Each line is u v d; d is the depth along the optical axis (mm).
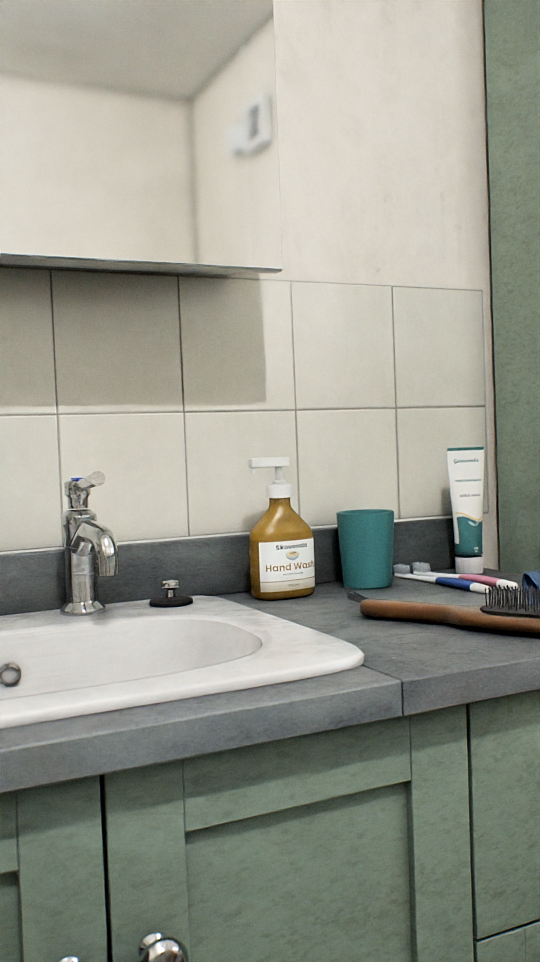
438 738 721
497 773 748
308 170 1169
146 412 1080
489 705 743
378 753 697
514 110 1221
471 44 1277
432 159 1252
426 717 716
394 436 1231
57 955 593
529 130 1197
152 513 1085
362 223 1205
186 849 639
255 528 1058
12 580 999
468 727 737
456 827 730
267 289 1145
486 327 1297
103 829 614
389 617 904
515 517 1260
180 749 604
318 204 1176
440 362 1261
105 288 1055
